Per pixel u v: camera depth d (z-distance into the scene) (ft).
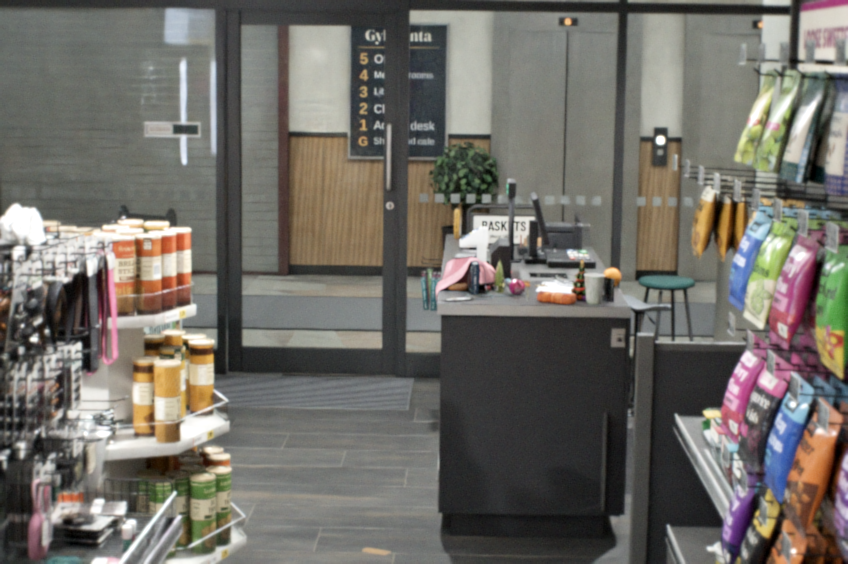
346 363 29.201
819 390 9.555
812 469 8.611
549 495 19.267
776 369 9.447
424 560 18.506
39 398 9.702
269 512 20.383
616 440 19.139
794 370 9.445
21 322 9.303
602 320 18.925
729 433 10.942
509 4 28.094
